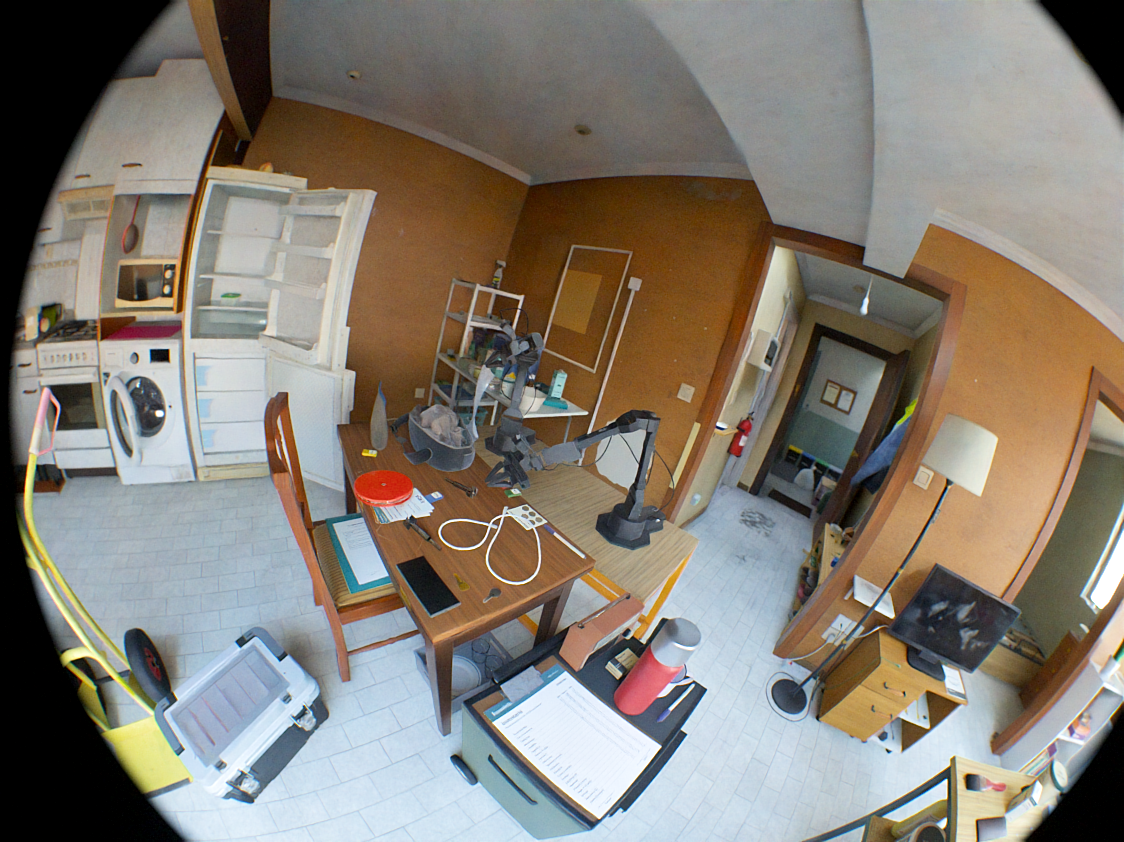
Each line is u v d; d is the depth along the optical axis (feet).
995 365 2.536
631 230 6.369
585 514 3.948
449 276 8.014
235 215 3.032
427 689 2.742
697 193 5.406
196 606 1.580
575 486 4.534
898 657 2.688
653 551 3.606
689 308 5.695
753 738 2.951
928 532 3.235
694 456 5.697
